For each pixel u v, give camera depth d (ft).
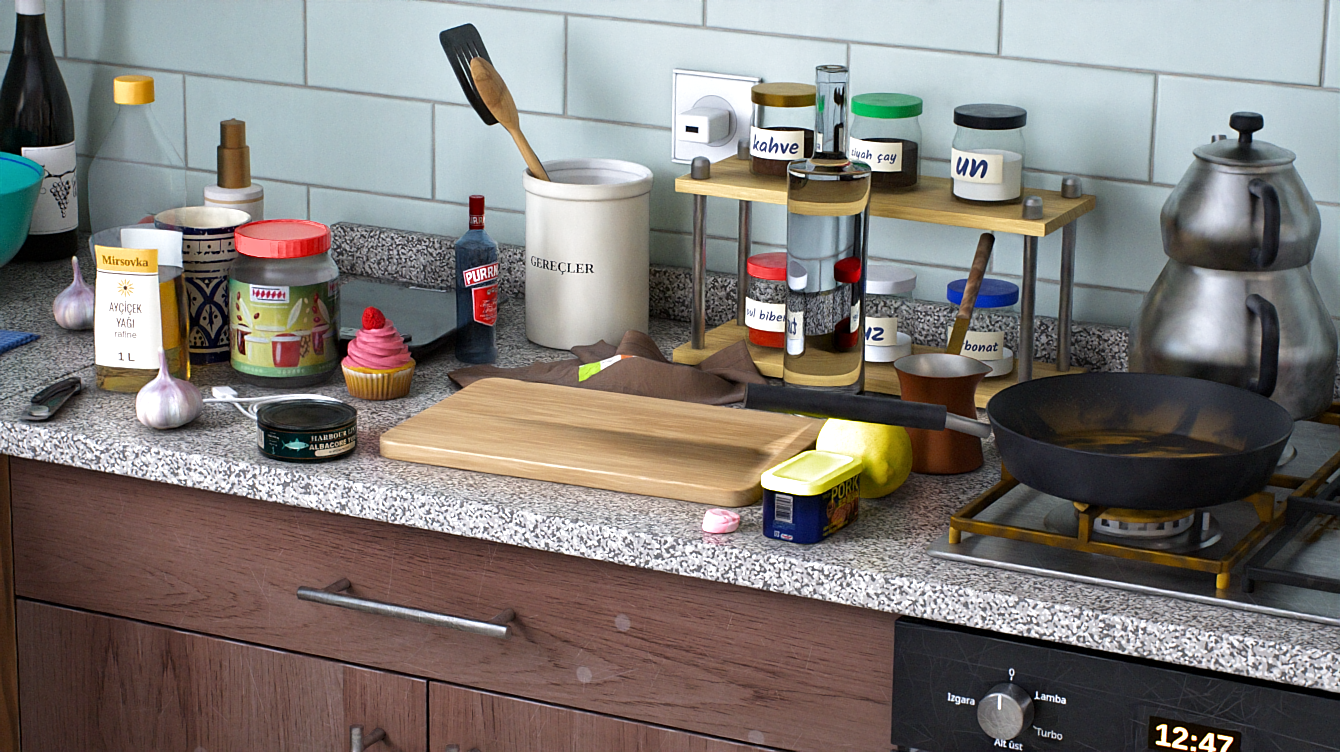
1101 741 8.156
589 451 9.083
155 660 9.568
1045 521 8.633
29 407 9.477
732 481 8.839
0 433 9.467
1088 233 10.013
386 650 9.188
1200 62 9.728
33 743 9.853
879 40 10.173
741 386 9.862
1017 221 9.501
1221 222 8.935
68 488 9.563
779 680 8.638
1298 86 9.617
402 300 10.560
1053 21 9.904
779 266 10.036
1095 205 9.982
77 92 11.599
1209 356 8.961
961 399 9.075
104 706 9.696
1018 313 10.152
